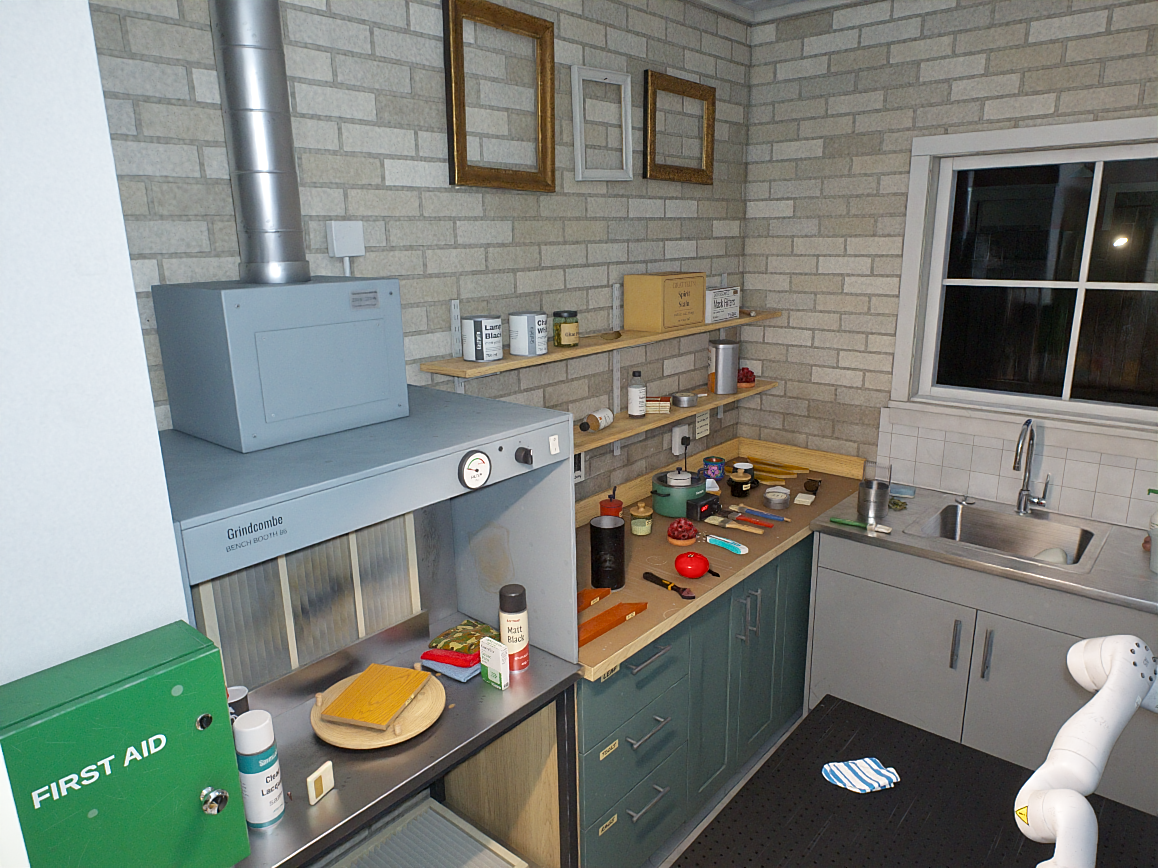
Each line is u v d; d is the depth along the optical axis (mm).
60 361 930
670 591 2231
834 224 3066
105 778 927
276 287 1431
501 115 2203
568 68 2376
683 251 2998
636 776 2162
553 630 1887
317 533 1267
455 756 1567
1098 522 2650
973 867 1498
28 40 860
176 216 1590
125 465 1003
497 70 2167
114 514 1002
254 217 1503
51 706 889
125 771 944
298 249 1560
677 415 2766
